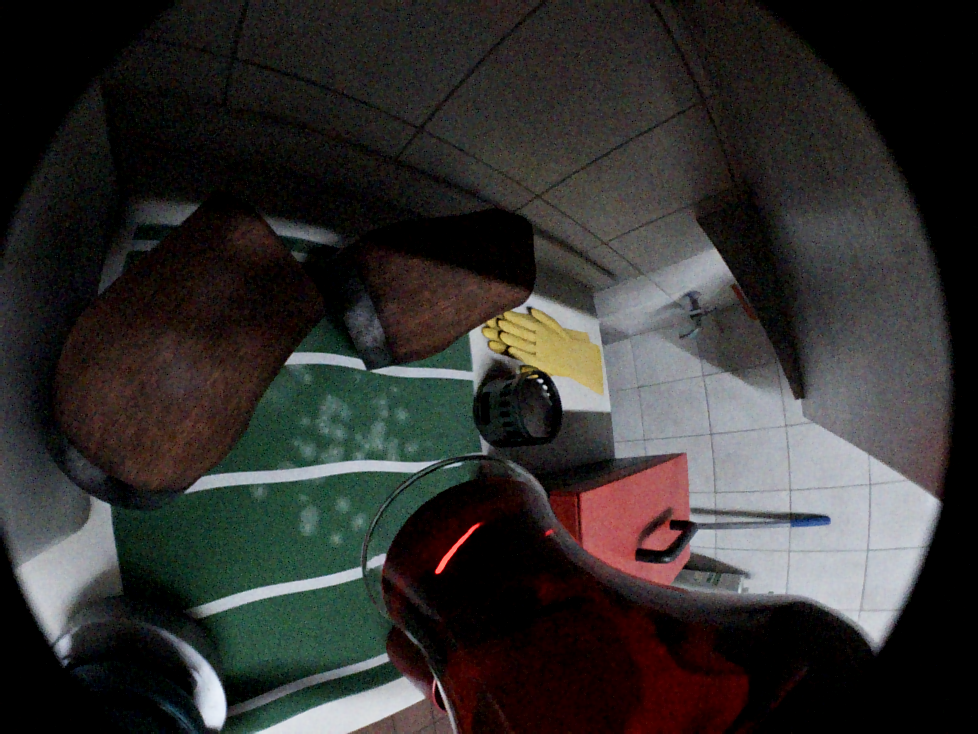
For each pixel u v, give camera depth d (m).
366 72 0.223
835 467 0.633
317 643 0.257
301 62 0.197
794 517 0.714
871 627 0.444
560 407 0.440
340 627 0.276
